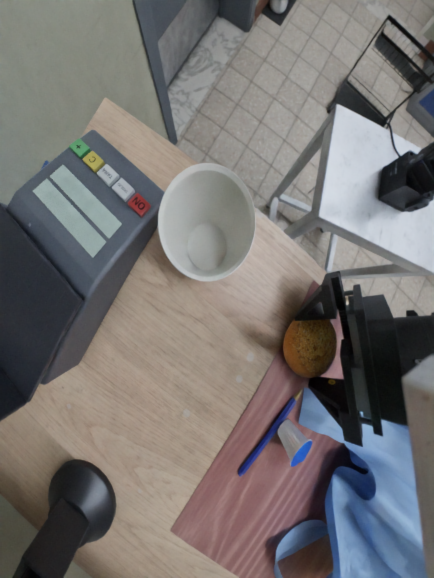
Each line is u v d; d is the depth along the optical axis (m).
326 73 0.990
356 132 0.391
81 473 0.196
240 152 0.982
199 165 0.121
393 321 0.104
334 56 0.992
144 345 0.210
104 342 0.210
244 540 0.205
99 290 0.160
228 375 0.210
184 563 0.206
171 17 0.734
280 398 0.208
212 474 0.207
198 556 0.206
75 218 0.158
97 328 0.200
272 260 0.212
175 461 0.208
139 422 0.209
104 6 0.356
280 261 0.212
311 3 0.997
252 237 0.122
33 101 0.337
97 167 0.173
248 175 0.980
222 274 0.123
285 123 0.984
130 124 0.214
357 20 0.996
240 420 0.208
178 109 0.985
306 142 0.983
